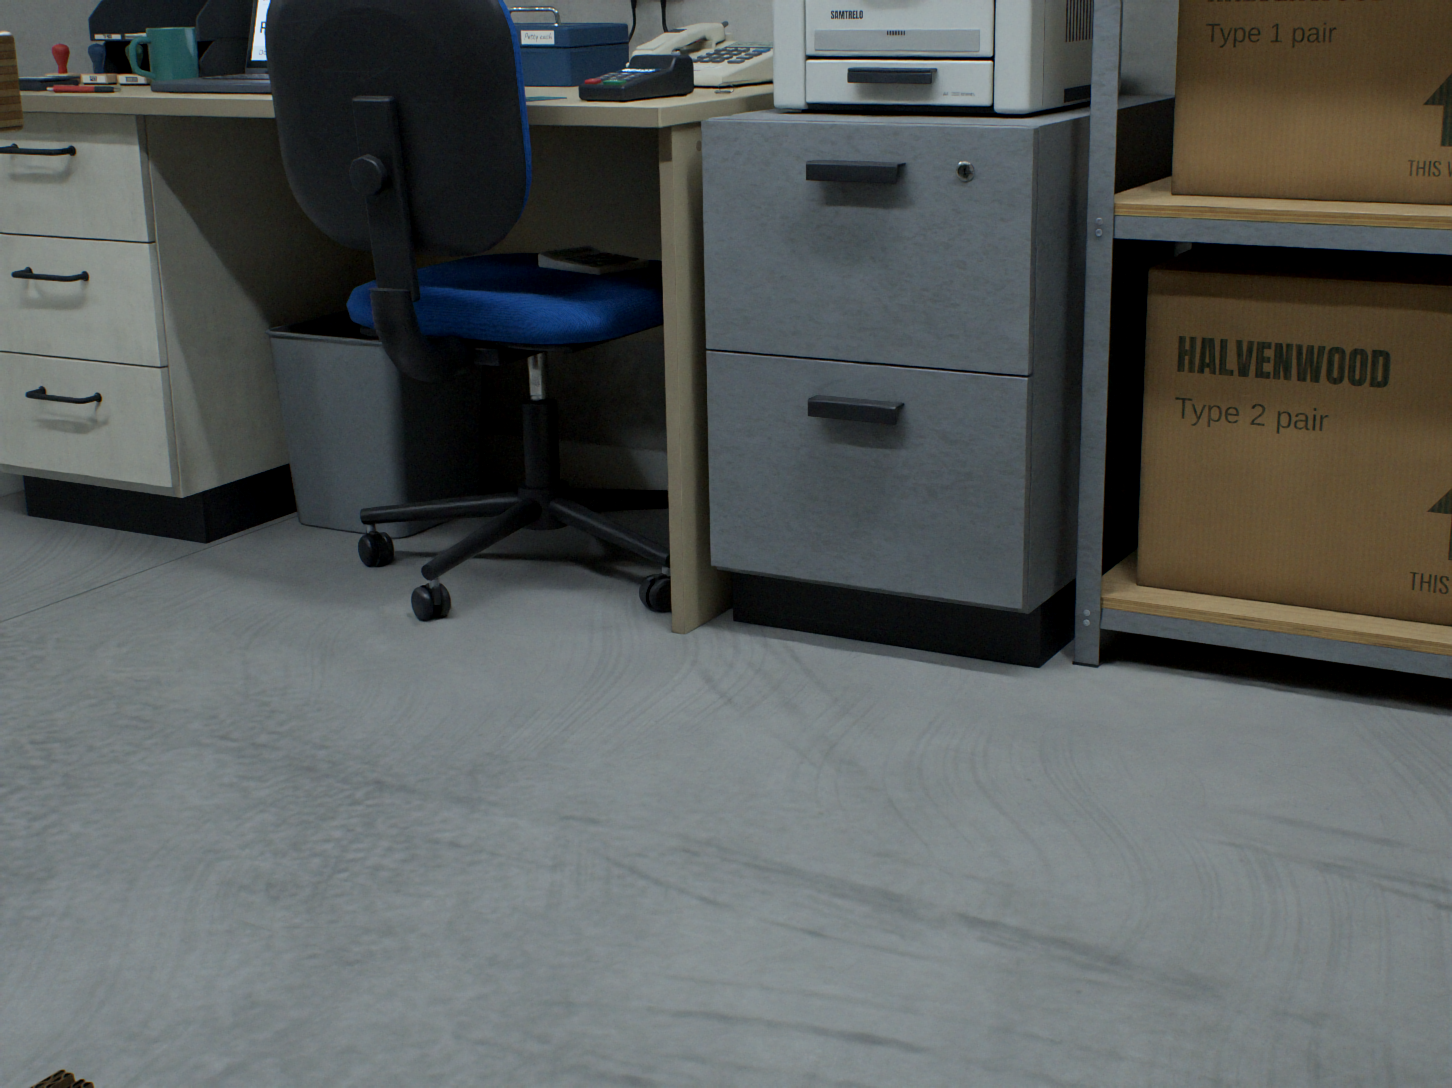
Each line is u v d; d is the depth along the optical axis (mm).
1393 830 2209
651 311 2959
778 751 2462
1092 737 2487
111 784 2399
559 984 1909
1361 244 2427
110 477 3380
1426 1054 1760
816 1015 1844
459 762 2446
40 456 3449
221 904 2085
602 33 3164
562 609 3020
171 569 3260
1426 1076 1725
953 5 2601
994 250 2543
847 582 2767
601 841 2218
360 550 3256
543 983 1911
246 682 2735
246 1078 1757
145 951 1988
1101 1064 1754
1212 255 2726
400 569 3237
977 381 2599
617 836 2230
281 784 2390
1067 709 2581
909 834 2222
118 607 3069
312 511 3478
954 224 2560
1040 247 2545
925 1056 1772
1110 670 2719
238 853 2205
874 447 2695
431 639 2896
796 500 2773
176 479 3324
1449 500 2516
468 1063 1774
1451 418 2491
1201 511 2676
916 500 2684
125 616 3026
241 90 3082
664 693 2665
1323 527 2601
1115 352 2856
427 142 2707
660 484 3586
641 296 2943
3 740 2544
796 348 2714
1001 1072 1744
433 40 2645
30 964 1966
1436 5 2413
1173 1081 1725
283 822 2283
